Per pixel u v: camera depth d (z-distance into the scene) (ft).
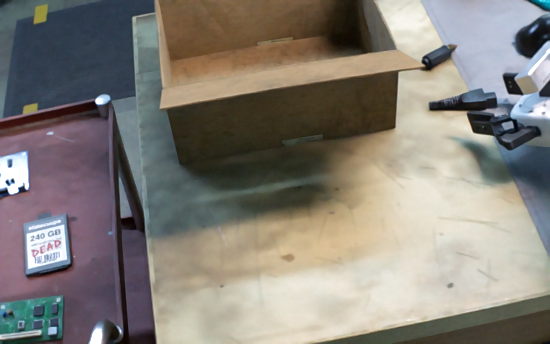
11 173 3.855
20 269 3.485
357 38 3.586
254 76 2.768
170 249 2.900
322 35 3.607
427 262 2.810
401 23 3.672
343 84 2.978
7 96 8.063
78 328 3.278
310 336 2.647
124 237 4.863
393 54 2.828
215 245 2.901
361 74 2.559
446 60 3.490
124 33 8.594
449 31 3.619
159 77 3.505
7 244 3.580
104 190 3.756
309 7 3.459
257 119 3.042
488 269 2.778
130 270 4.704
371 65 2.681
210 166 3.146
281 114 3.045
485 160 3.101
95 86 8.046
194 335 2.669
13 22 8.961
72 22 8.820
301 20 3.512
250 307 2.729
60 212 3.685
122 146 4.301
